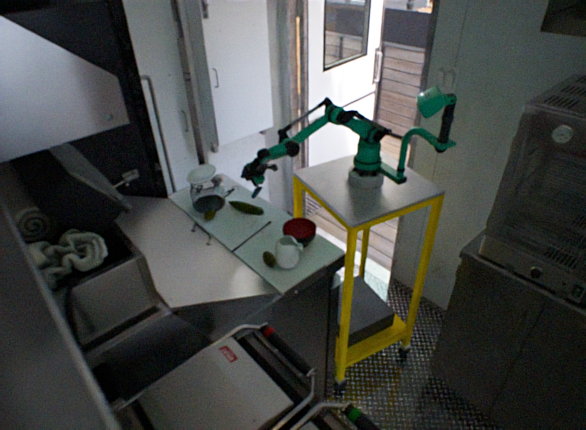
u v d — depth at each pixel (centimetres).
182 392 80.9
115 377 88.7
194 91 232.8
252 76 236.6
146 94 217.0
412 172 163.3
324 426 80.3
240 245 134.6
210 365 85.7
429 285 229.4
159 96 222.4
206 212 145.5
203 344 102.6
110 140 140.7
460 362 175.5
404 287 246.1
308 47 240.8
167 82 222.0
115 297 81.5
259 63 236.0
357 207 144.4
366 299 202.6
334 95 279.6
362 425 75.8
